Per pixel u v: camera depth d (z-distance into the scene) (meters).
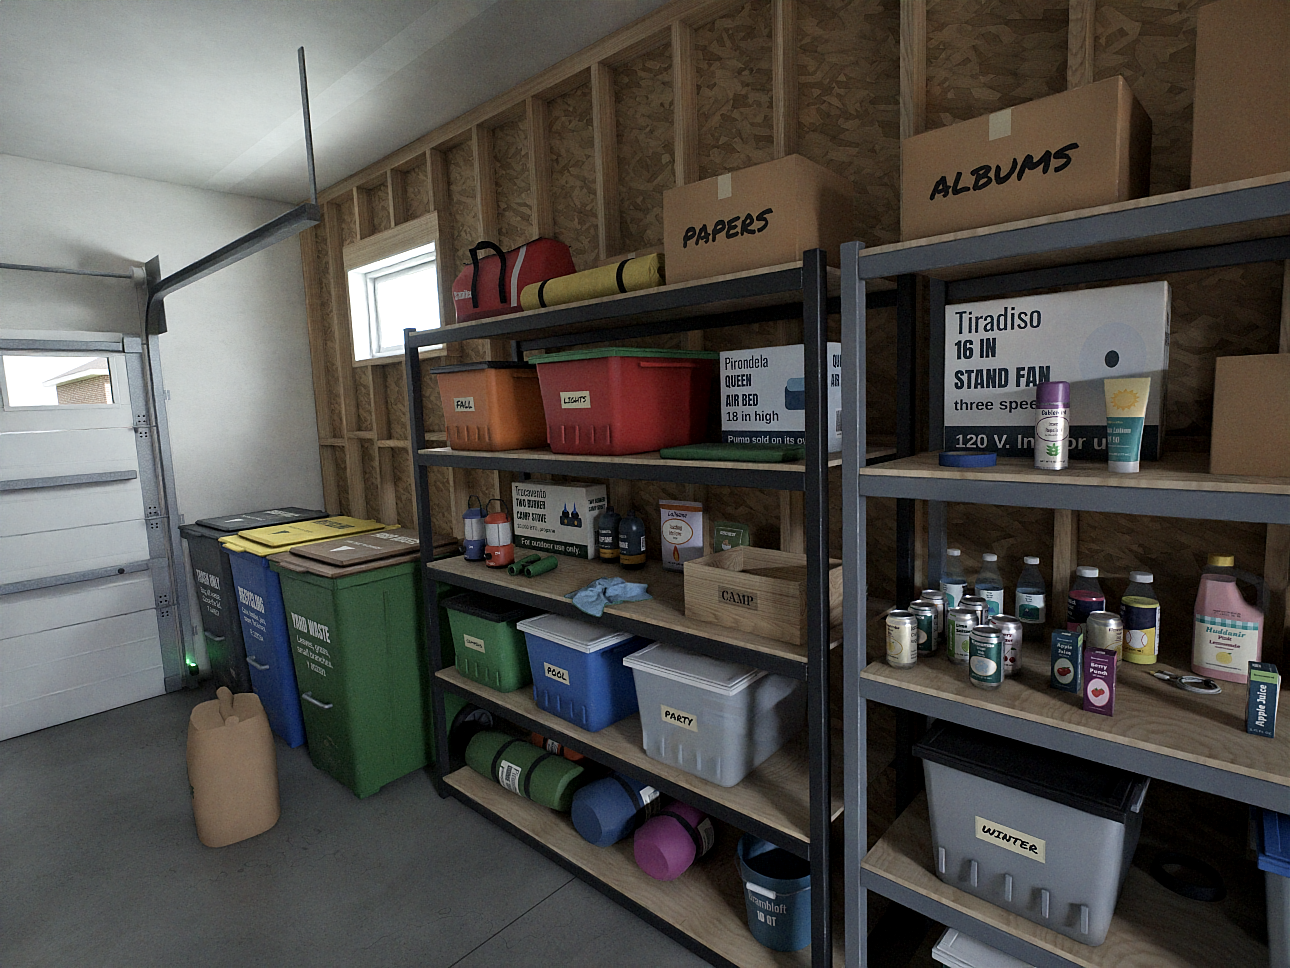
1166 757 1.179
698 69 2.458
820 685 1.619
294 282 4.602
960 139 1.345
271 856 2.580
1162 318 1.371
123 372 3.902
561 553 2.834
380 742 2.947
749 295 1.635
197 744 2.609
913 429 1.948
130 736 3.600
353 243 4.118
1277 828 1.173
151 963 2.096
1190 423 1.641
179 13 2.361
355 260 4.125
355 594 2.801
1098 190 1.199
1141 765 1.204
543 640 2.360
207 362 4.250
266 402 4.510
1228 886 1.478
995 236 1.267
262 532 3.549
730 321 2.316
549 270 2.413
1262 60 1.073
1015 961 1.482
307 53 2.658
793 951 1.923
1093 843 1.289
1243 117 1.093
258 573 3.297
